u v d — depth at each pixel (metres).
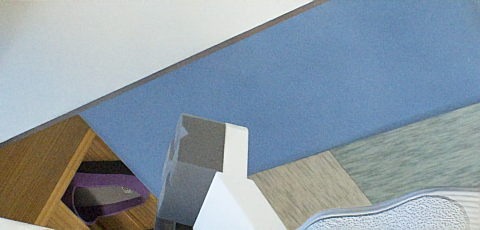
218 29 0.368
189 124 0.186
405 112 0.728
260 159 0.811
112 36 0.386
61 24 0.389
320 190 1.523
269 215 0.172
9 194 1.373
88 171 1.512
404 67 0.697
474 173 1.402
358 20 0.679
